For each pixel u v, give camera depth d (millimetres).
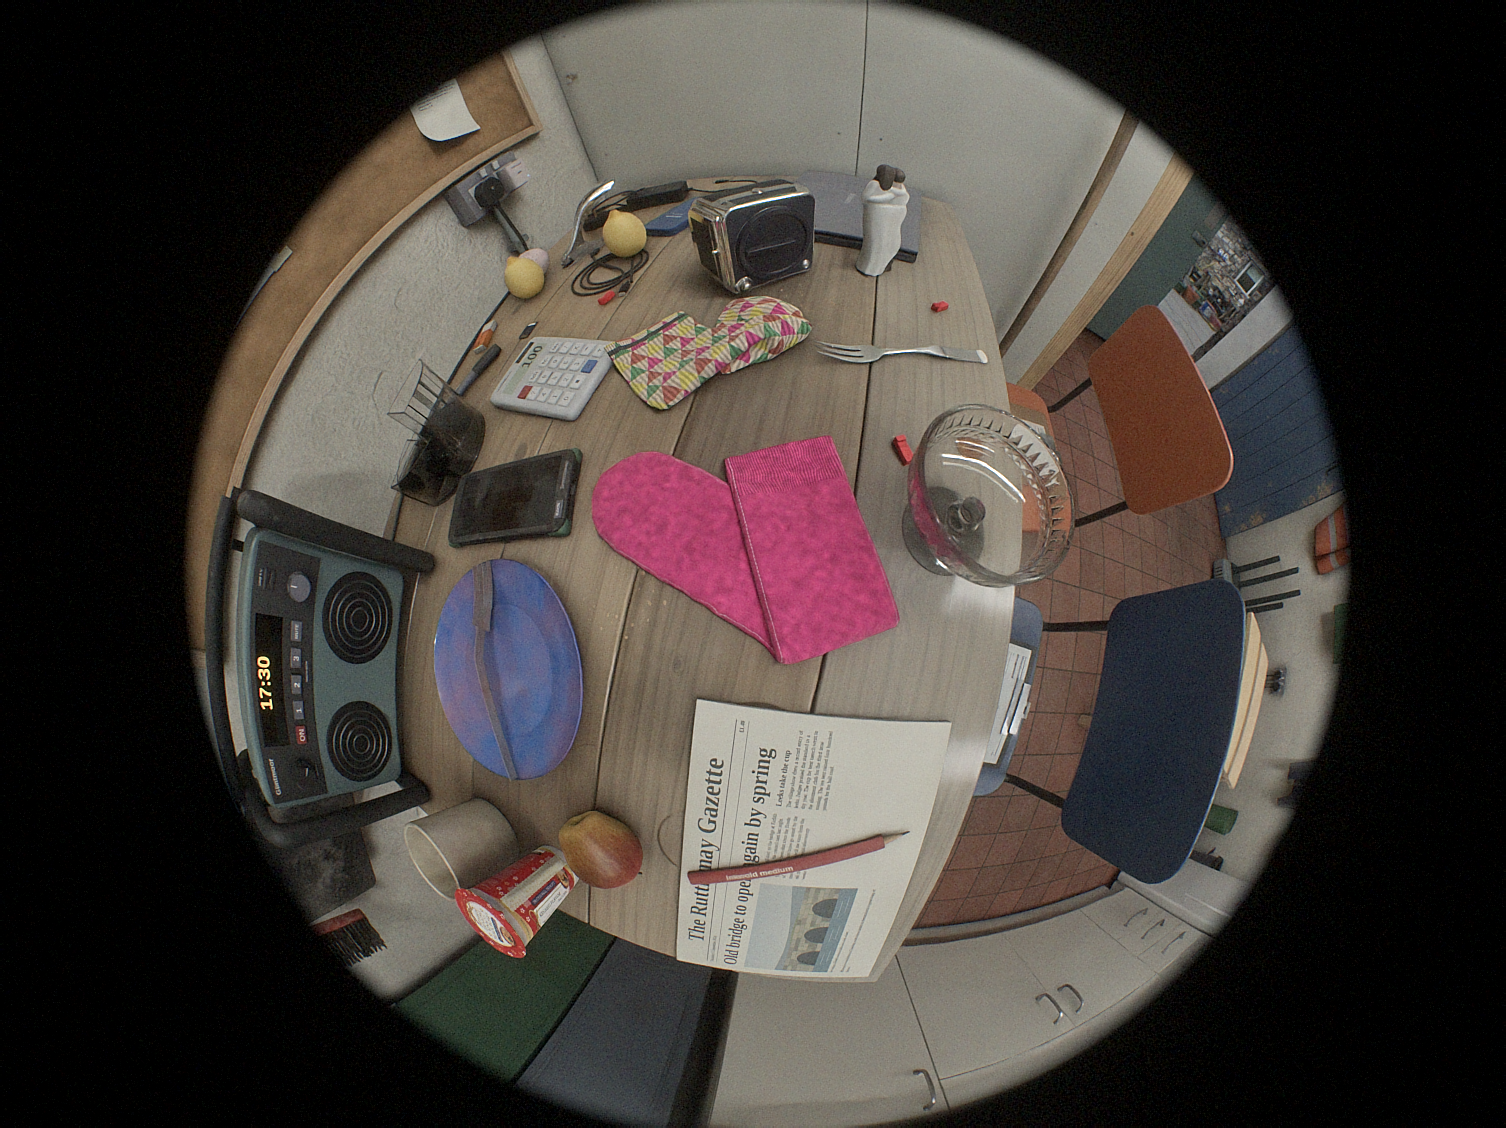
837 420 274
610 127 266
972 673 229
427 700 245
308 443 151
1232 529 784
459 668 243
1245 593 688
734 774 221
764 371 288
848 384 281
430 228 173
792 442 268
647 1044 215
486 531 259
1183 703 186
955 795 211
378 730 181
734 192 212
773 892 198
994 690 225
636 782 227
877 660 236
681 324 302
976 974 400
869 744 220
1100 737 302
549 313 338
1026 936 497
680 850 213
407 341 257
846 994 417
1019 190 279
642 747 232
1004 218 363
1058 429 1063
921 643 237
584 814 198
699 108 250
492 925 102
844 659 238
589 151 320
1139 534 956
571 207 408
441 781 227
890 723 222
